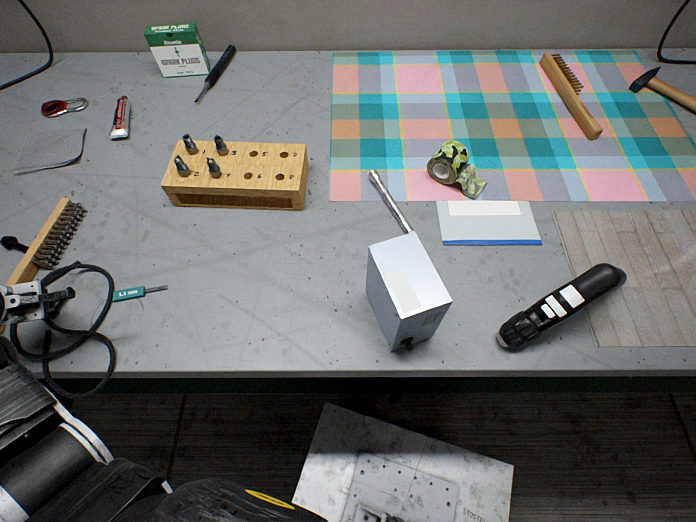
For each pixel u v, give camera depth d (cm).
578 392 116.7
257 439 127.9
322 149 70.2
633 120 73.5
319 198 64.5
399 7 78.9
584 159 68.5
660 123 73.1
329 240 60.2
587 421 130.1
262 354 51.1
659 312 53.6
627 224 61.2
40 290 44.9
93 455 29.8
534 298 55.0
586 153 69.2
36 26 82.1
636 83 76.3
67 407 101.3
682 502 118.2
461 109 75.4
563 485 120.7
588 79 79.9
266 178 59.9
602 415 131.0
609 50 85.1
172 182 59.6
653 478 121.5
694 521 115.8
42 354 50.0
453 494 78.6
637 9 79.3
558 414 131.2
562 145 70.3
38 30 82.9
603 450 125.6
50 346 51.9
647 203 63.5
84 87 79.7
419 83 79.6
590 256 58.3
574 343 51.6
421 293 41.7
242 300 55.1
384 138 71.5
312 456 83.1
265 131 72.7
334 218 62.4
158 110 75.9
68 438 29.6
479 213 62.6
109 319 53.8
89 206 63.9
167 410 132.7
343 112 75.2
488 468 81.8
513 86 78.9
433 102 76.5
